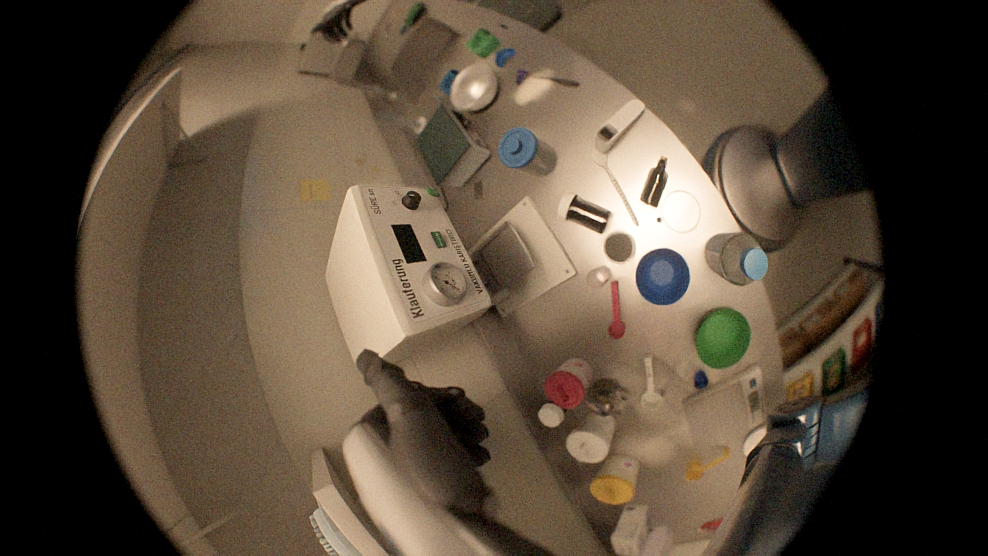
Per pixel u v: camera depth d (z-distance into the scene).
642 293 0.373
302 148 0.519
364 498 0.086
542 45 0.417
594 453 0.434
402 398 0.128
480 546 0.054
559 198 0.507
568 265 0.502
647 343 0.424
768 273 0.614
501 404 0.548
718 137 0.605
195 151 0.259
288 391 0.289
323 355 0.360
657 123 0.323
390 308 0.217
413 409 0.122
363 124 0.752
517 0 0.752
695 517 0.281
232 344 0.252
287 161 0.469
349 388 0.362
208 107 0.289
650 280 0.399
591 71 0.371
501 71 0.516
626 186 0.403
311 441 0.272
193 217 0.248
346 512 0.111
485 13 0.478
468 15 0.519
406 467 0.087
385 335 0.230
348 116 0.718
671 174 0.336
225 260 0.289
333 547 0.096
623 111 0.341
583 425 0.478
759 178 0.449
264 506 0.152
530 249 0.558
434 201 0.330
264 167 0.414
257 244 0.350
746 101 0.452
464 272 0.296
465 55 0.576
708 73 0.545
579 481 0.531
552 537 0.390
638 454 0.442
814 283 0.372
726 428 0.263
